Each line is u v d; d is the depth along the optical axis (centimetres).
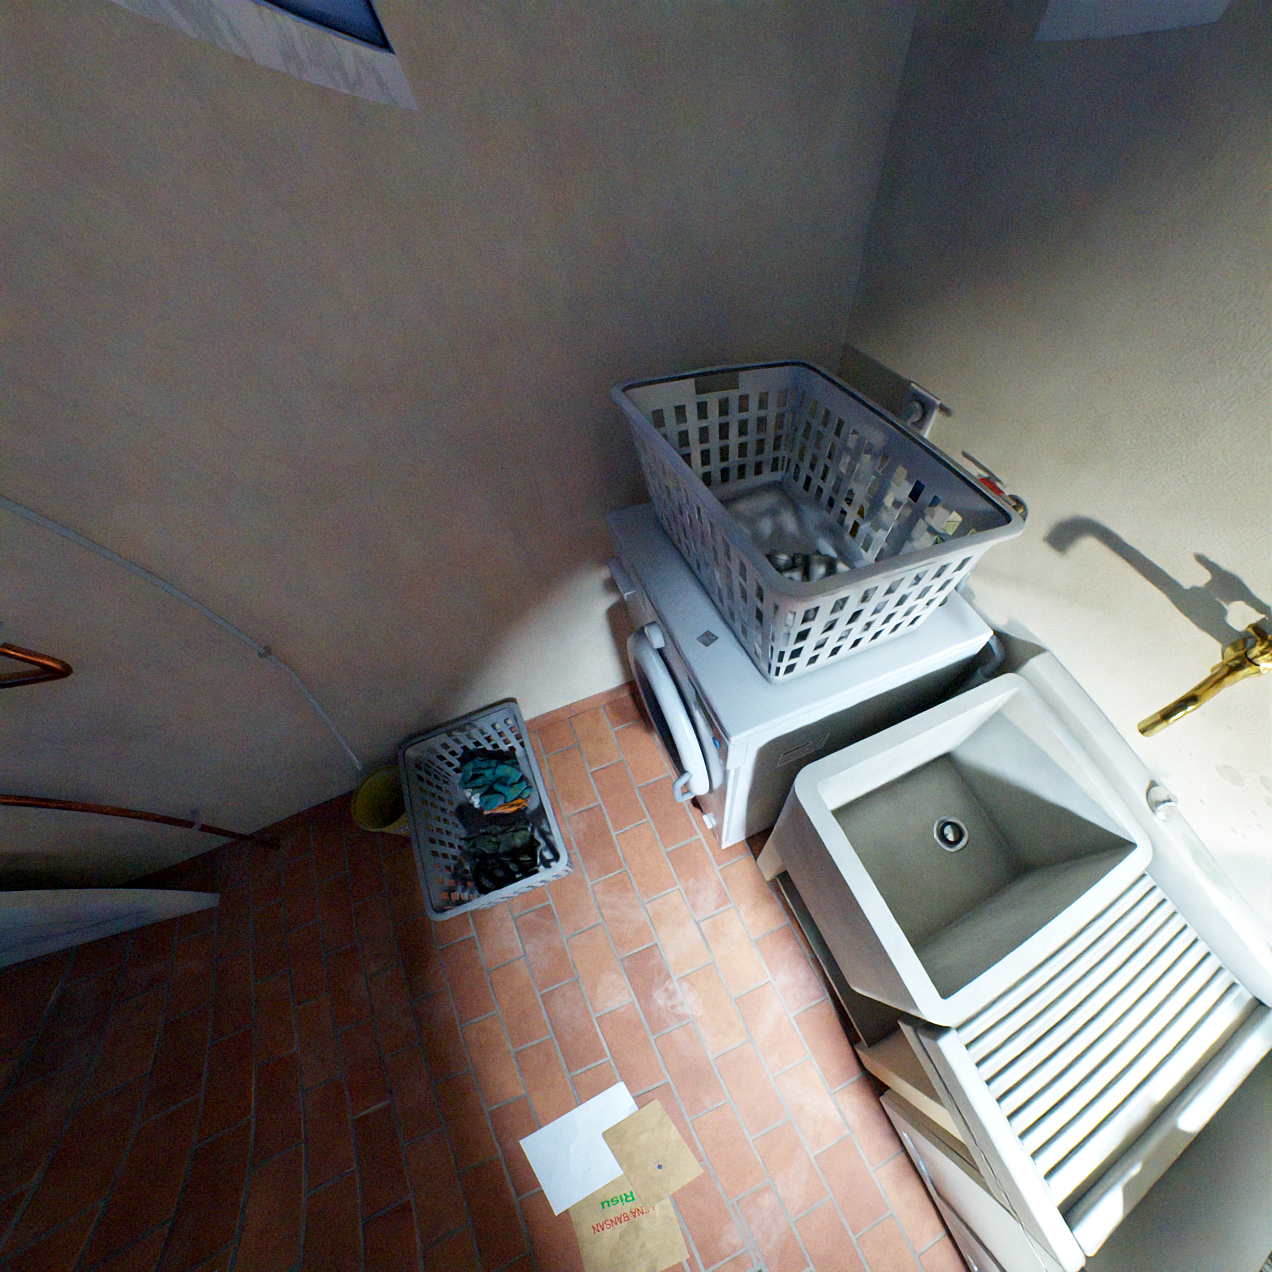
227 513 59.0
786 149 52.3
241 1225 88.9
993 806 90.1
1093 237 42.0
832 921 71.9
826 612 52.0
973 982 51.6
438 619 99.2
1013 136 44.7
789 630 52.7
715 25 43.7
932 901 84.4
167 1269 86.5
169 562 60.2
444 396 61.9
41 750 75.1
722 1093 109.7
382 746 125.1
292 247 43.0
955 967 59.9
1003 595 78.2
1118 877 58.5
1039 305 49.0
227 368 47.5
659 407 69.1
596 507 94.6
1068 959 56.9
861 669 71.4
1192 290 37.8
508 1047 111.2
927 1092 73.6
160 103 37.3
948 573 57.8
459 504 79.1
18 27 35.4
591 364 68.3
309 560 71.9
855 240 65.1
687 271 60.9
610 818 143.5
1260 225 34.4
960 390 66.0
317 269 44.6
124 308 42.8
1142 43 37.3
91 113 37.2
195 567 62.4
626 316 63.6
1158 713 43.8
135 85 36.8
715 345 74.0
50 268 40.8
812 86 49.2
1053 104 41.8
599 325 63.2
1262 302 35.1
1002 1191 47.2
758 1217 95.7
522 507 86.3
